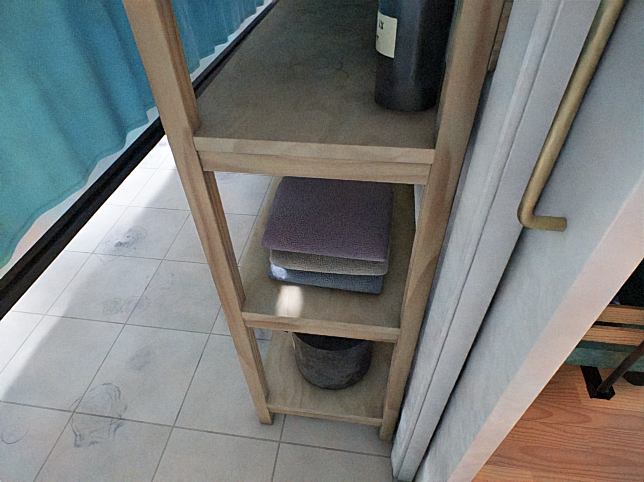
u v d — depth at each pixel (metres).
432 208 0.512
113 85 0.597
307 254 0.732
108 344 1.292
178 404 1.144
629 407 1.108
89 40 0.541
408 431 0.796
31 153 0.466
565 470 0.999
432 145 0.462
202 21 0.845
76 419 1.119
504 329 0.448
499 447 1.042
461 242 0.457
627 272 0.291
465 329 0.530
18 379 1.210
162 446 1.062
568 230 0.321
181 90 0.452
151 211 1.778
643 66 0.243
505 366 0.436
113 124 0.586
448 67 0.406
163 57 0.424
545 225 0.327
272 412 1.086
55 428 1.102
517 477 0.990
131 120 0.644
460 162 0.461
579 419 1.088
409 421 0.778
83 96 0.534
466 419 0.572
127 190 1.896
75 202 0.578
